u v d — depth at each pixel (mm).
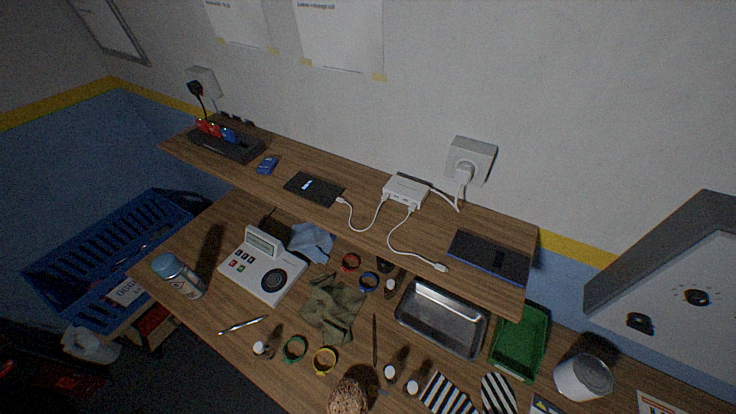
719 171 387
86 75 1234
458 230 591
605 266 583
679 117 371
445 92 513
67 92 1201
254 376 723
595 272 607
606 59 370
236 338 790
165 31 842
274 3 578
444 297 813
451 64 475
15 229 1210
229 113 965
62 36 1136
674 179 419
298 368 732
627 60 360
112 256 1534
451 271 534
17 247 1234
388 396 683
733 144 362
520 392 680
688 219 412
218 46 760
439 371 716
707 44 318
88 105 1273
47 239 1311
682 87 351
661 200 447
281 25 605
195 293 851
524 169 533
